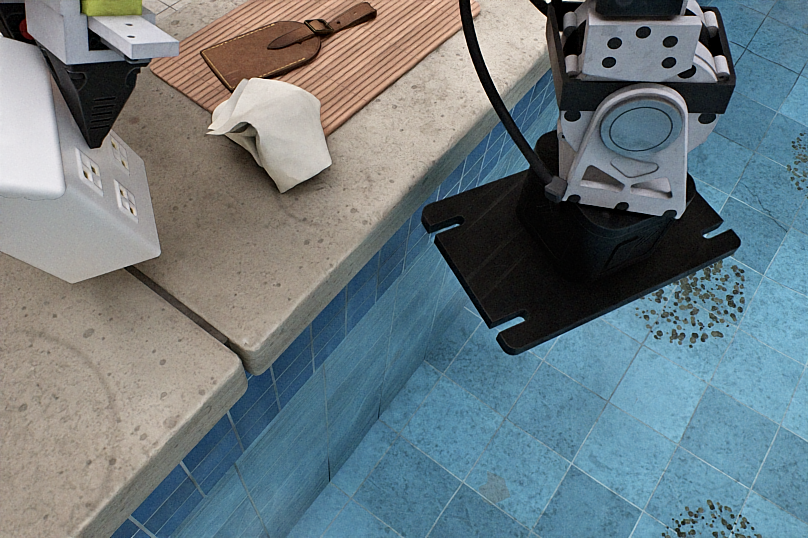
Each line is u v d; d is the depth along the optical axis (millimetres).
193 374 403
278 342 445
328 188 493
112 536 438
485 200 485
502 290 442
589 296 445
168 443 385
